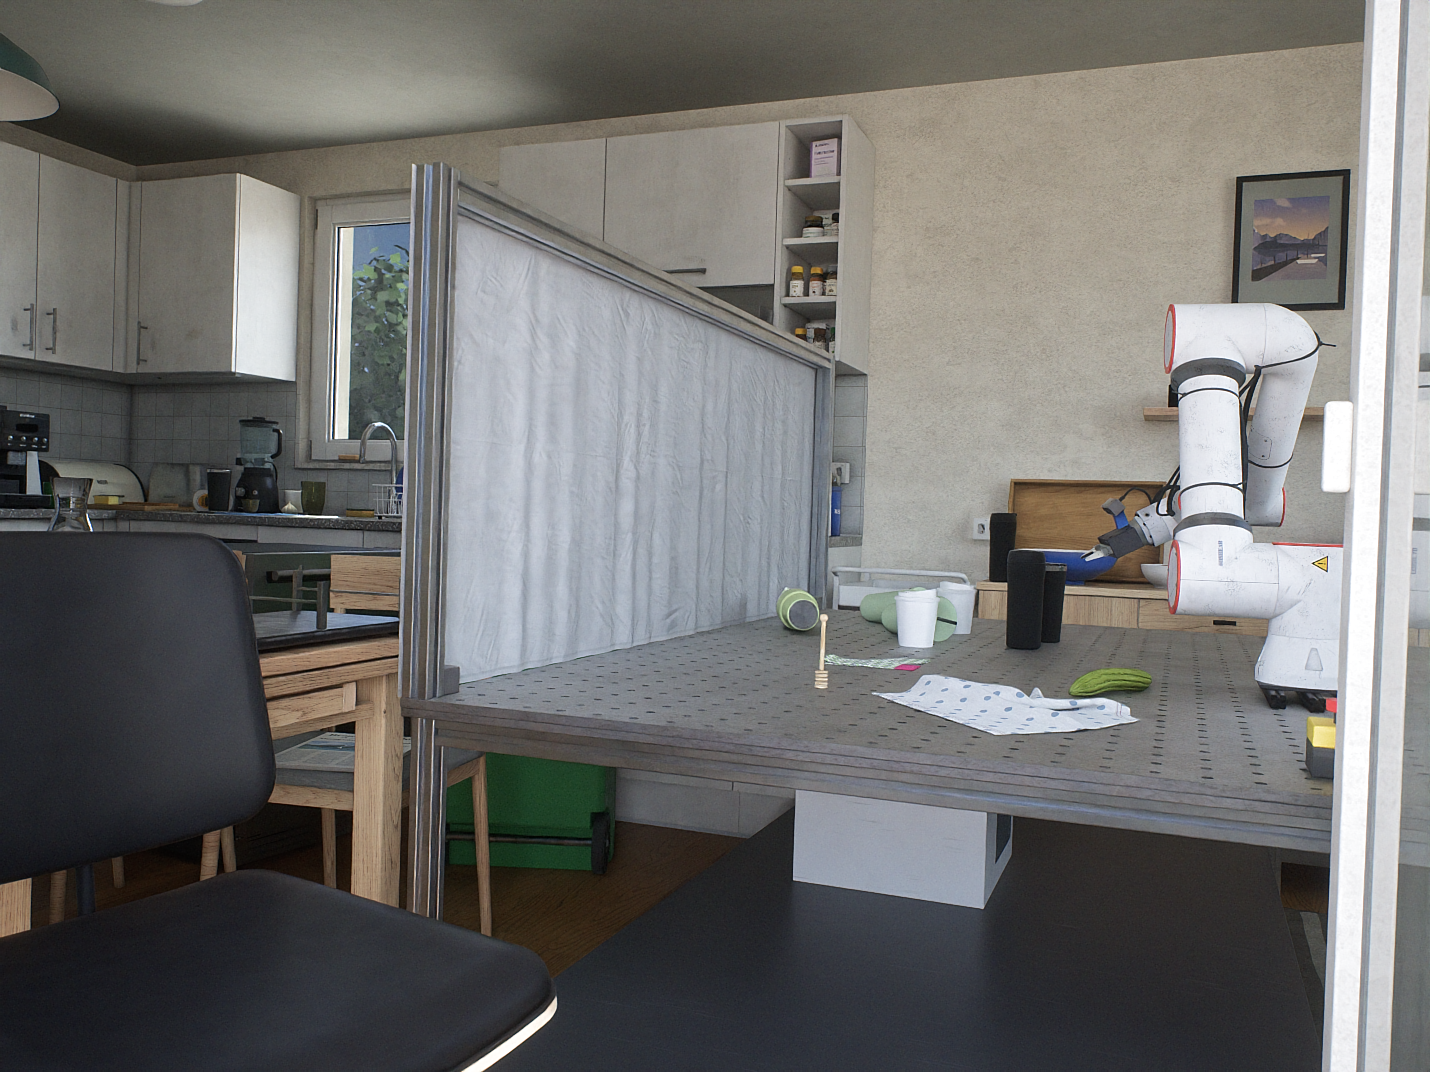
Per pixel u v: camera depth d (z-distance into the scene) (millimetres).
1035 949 2080
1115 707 1619
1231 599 1792
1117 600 3286
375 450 4738
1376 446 1001
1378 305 1001
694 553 2493
